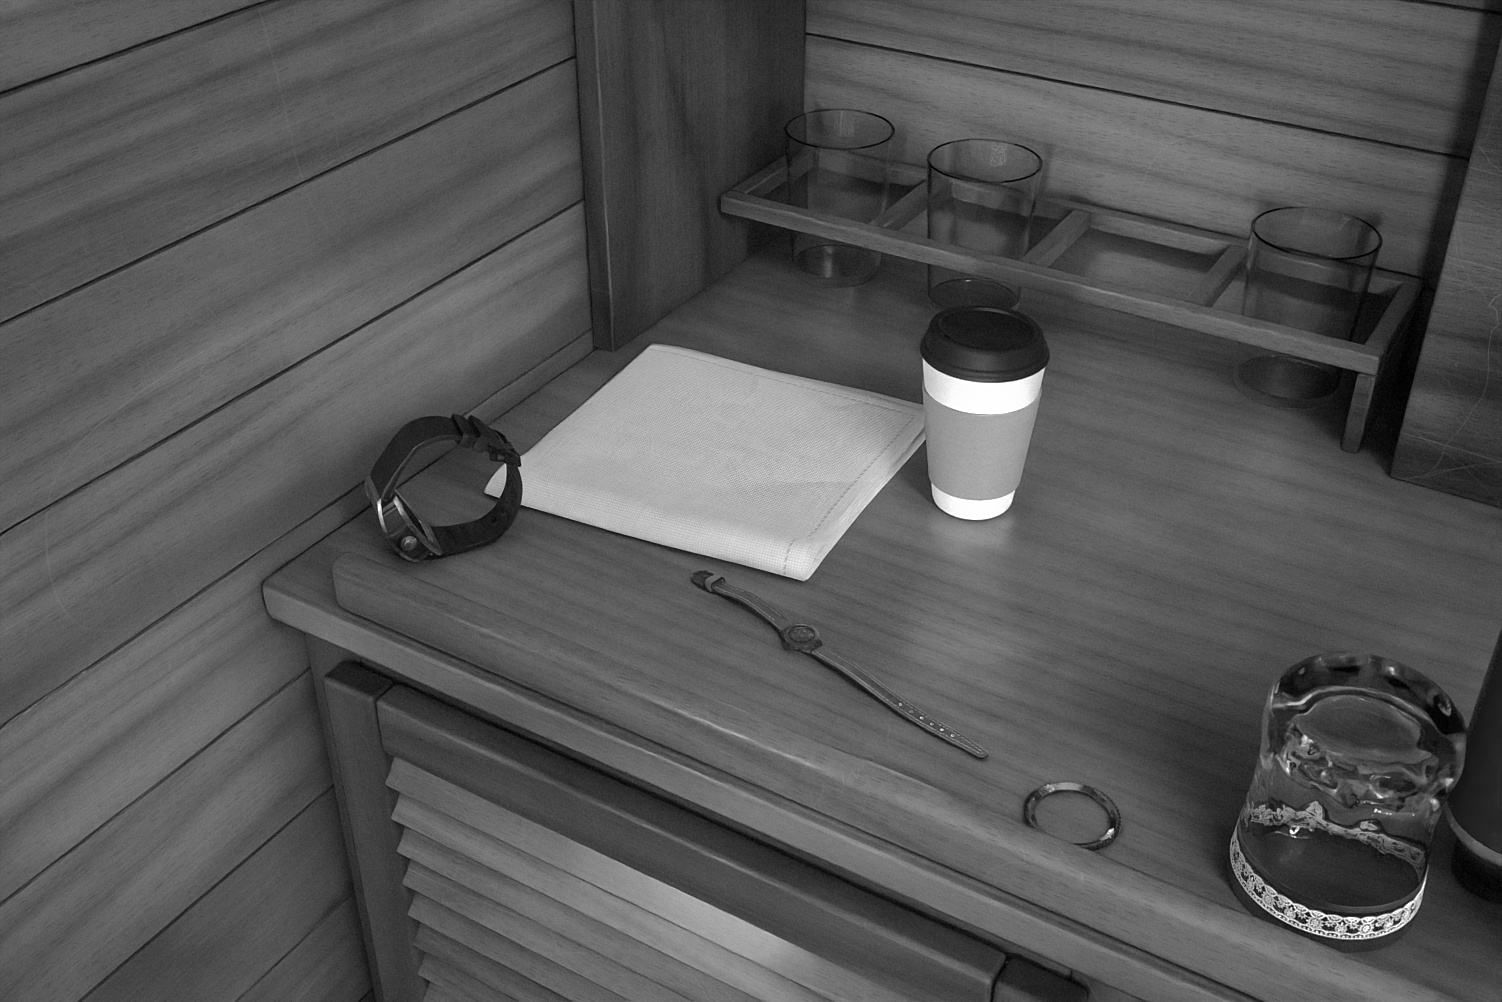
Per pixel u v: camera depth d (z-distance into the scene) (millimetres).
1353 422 925
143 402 736
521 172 927
